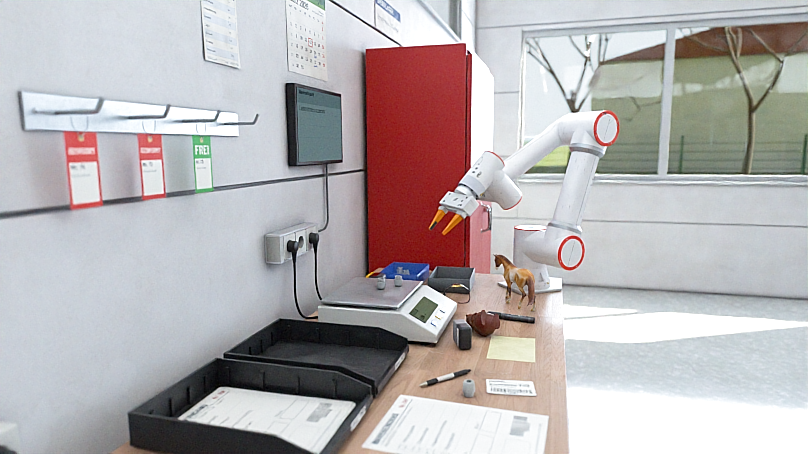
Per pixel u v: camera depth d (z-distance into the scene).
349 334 1.376
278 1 1.602
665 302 4.841
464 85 2.185
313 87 1.781
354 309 1.438
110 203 1.044
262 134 1.539
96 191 0.924
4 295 0.827
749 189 4.916
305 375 1.103
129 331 1.076
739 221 4.975
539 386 1.161
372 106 2.304
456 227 2.276
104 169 1.003
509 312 1.680
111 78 1.011
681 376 3.290
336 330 1.384
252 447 0.860
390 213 2.348
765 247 4.945
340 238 2.133
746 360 3.526
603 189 5.263
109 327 1.026
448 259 2.305
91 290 0.983
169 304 1.186
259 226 1.540
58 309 0.919
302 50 1.759
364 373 1.211
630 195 5.203
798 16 4.659
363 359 1.291
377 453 0.911
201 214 1.284
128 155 1.058
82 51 0.948
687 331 4.083
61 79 0.910
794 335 3.980
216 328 1.357
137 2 1.068
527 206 5.487
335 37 2.020
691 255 5.127
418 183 2.295
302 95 1.702
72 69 0.930
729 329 4.120
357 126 2.275
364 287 1.602
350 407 1.049
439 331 1.416
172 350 1.201
